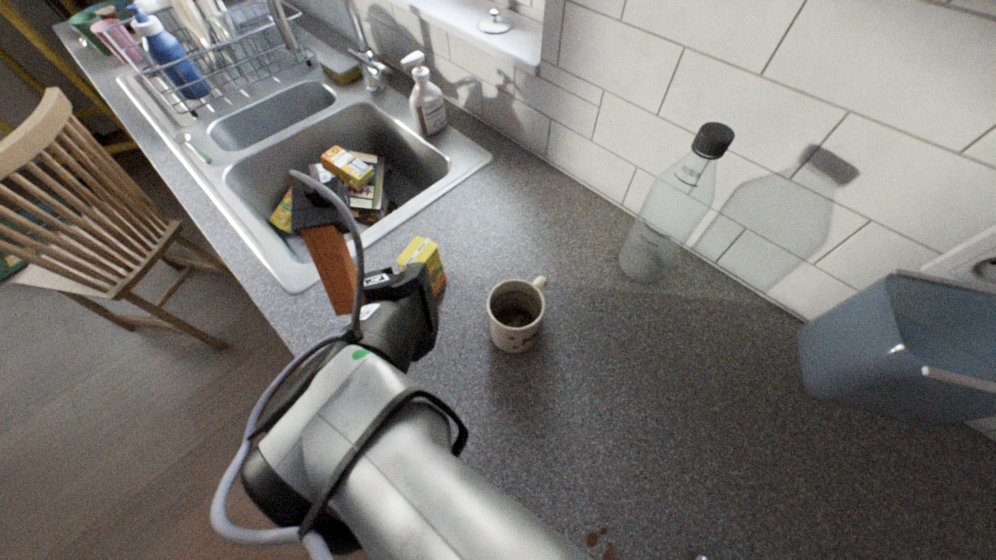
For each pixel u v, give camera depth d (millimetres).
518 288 546
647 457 491
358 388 154
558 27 583
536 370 555
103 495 1262
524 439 504
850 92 387
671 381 544
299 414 155
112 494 1263
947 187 379
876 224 443
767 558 433
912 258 438
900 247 440
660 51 497
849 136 410
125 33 993
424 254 544
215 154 822
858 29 355
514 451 497
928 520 450
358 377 158
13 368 1506
